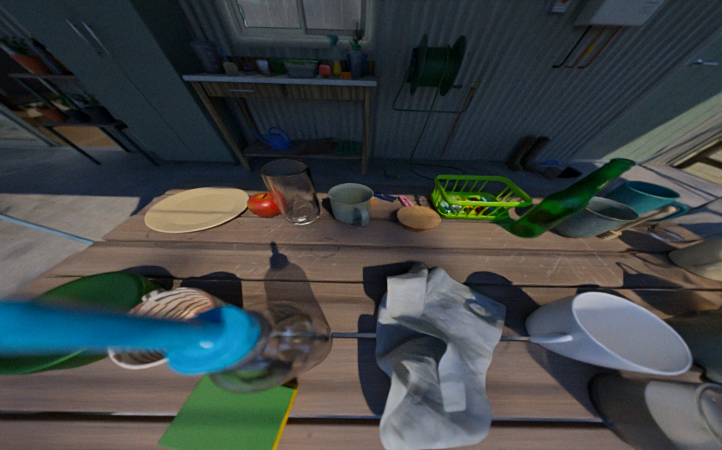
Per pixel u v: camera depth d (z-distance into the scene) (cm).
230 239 36.5
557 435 18.6
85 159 204.3
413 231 39.4
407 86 163.8
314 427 18.6
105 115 158.7
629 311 20.0
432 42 140.8
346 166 206.9
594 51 143.4
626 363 15.9
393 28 134.8
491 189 52.5
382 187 51.9
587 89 164.6
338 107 179.1
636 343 19.5
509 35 137.0
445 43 140.5
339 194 39.2
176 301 22.9
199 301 24.7
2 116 194.7
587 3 122.1
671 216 37.5
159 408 19.3
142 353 19.0
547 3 124.1
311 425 18.7
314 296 28.5
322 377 21.4
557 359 23.3
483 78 158.1
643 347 18.9
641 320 19.4
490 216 41.0
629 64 149.4
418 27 133.5
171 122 158.5
